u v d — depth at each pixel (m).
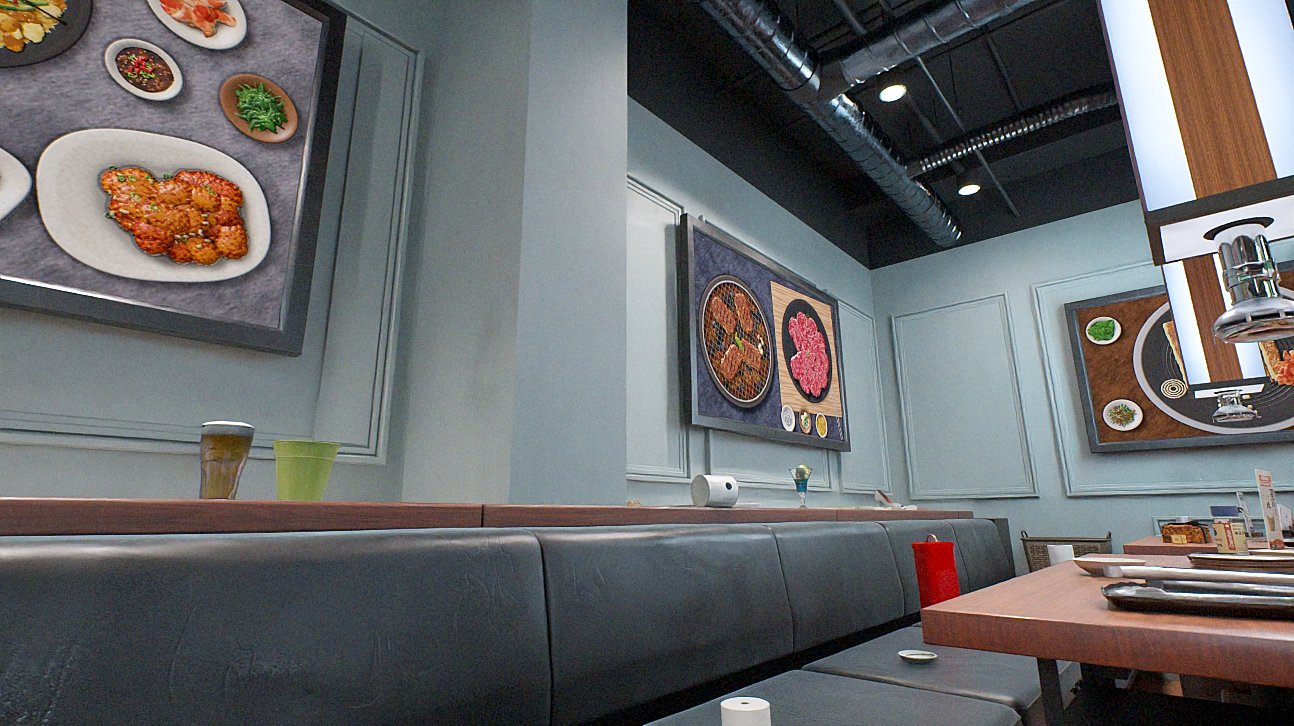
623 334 1.766
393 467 1.695
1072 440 3.748
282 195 1.526
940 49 3.354
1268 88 1.091
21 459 1.160
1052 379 3.870
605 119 1.868
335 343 1.617
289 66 1.592
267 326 1.447
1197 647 0.588
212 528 0.943
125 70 1.325
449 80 1.968
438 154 1.925
